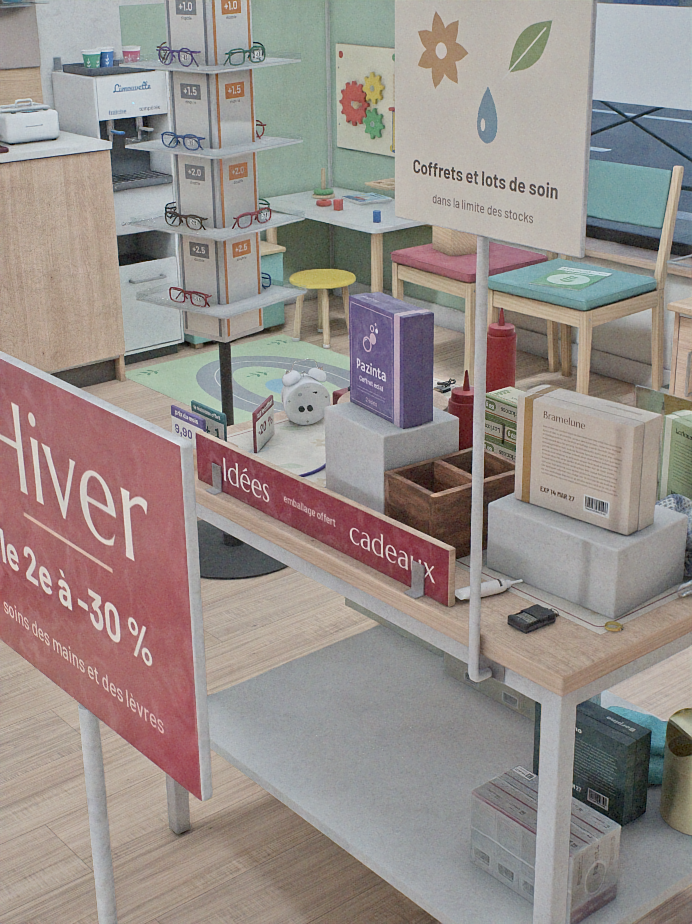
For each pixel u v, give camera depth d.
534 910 1.859
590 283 4.676
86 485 0.884
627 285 4.661
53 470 0.916
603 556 1.797
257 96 5.868
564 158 1.459
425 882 2.101
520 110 1.491
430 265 5.024
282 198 5.988
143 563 0.849
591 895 2.015
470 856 2.157
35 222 4.836
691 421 2.092
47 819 2.721
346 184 6.173
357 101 5.932
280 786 2.336
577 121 1.433
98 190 4.959
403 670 2.686
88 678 0.954
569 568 1.846
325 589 3.624
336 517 2.003
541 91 1.461
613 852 2.021
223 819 2.712
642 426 1.774
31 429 0.928
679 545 1.882
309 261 6.291
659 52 4.898
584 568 1.827
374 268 5.496
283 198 5.988
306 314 6.108
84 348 5.100
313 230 6.257
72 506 0.907
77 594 0.935
